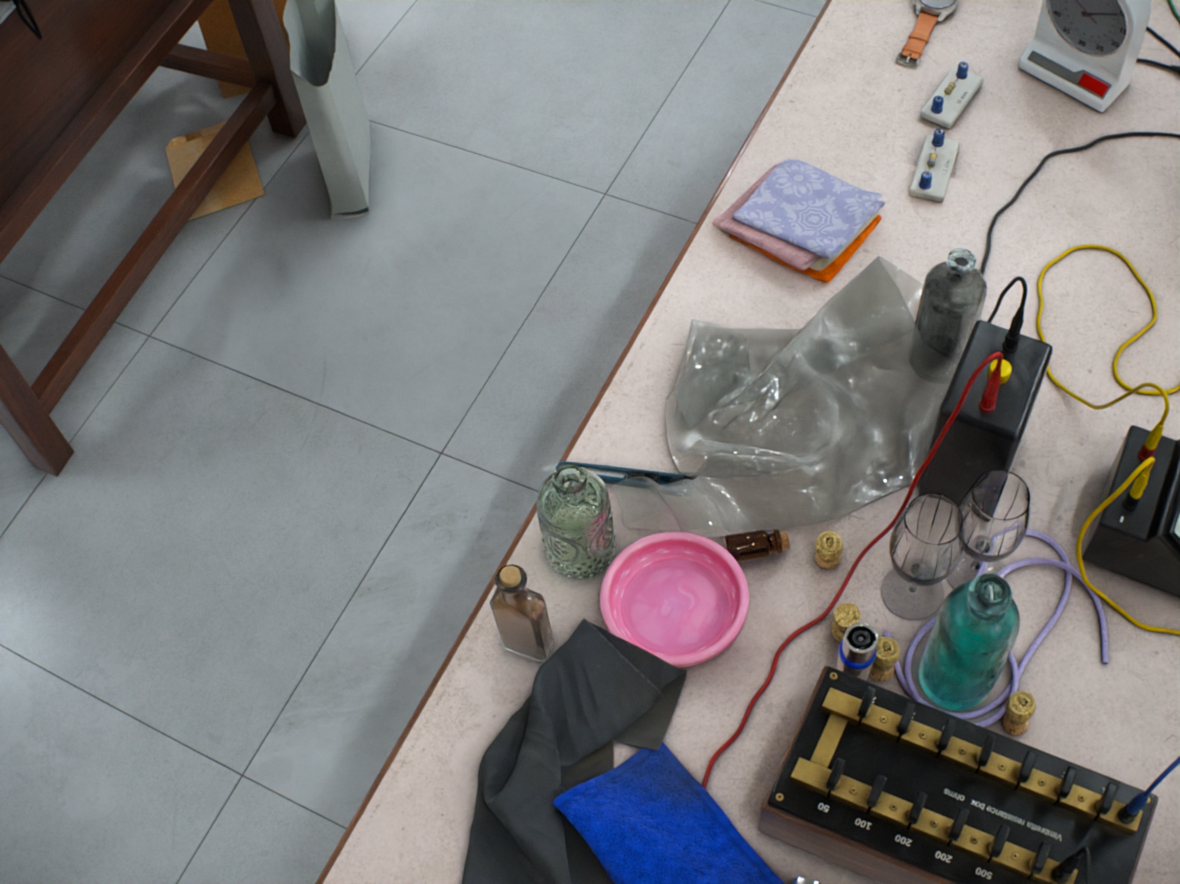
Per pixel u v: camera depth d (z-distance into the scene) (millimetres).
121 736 2028
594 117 2622
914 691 1135
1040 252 1378
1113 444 1256
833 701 1060
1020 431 1104
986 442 1123
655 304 1376
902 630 1176
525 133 2612
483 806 1116
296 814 1949
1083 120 1470
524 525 1256
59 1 1964
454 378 2326
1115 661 1145
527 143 2598
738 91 2634
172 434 2309
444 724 1161
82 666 2093
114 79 2125
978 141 1462
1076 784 1021
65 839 1947
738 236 1392
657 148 2568
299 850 1921
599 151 2574
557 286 2413
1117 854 989
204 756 2004
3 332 2456
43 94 2002
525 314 2386
